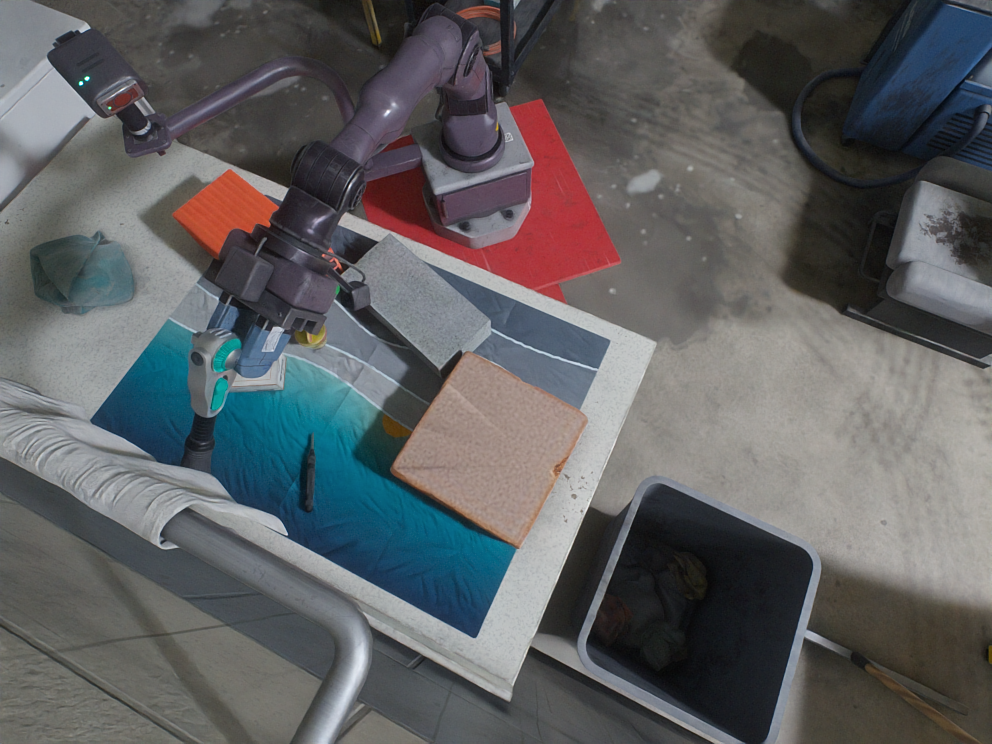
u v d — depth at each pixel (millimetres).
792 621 1101
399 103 517
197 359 454
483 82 880
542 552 824
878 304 1841
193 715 321
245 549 323
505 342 944
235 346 467
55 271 931
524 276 1172
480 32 2242
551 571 814
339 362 933
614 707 1217
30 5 1148
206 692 356
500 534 775
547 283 1165
